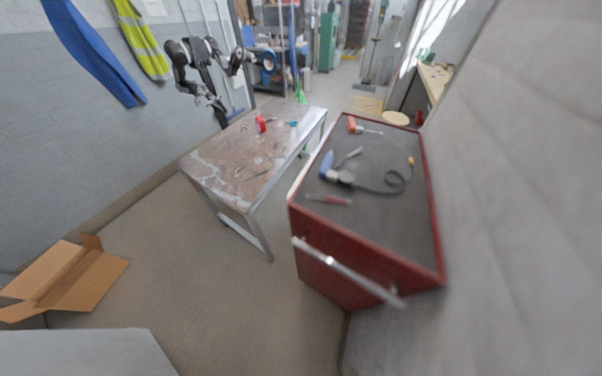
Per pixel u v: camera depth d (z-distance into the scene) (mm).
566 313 140
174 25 1538
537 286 166
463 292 255
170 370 779
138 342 781
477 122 342
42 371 441
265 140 1057
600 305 123
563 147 178
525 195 205
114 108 1321
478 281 236
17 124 938
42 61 957
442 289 303
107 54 1124
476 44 432
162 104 1646
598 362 116
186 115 1913
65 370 482
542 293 161
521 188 213
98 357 585
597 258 132
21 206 1027
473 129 349
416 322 347
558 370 134
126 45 1279
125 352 684
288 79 3981
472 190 302
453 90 494
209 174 843
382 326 500
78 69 1093
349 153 571
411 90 2502
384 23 3498
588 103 167
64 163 1151
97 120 1249
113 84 1234
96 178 1336
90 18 1077
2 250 1001
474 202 289
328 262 390
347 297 724
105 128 1305
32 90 953
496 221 235
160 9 1404
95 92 1198
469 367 209
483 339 203
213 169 870
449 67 1892
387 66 4034
